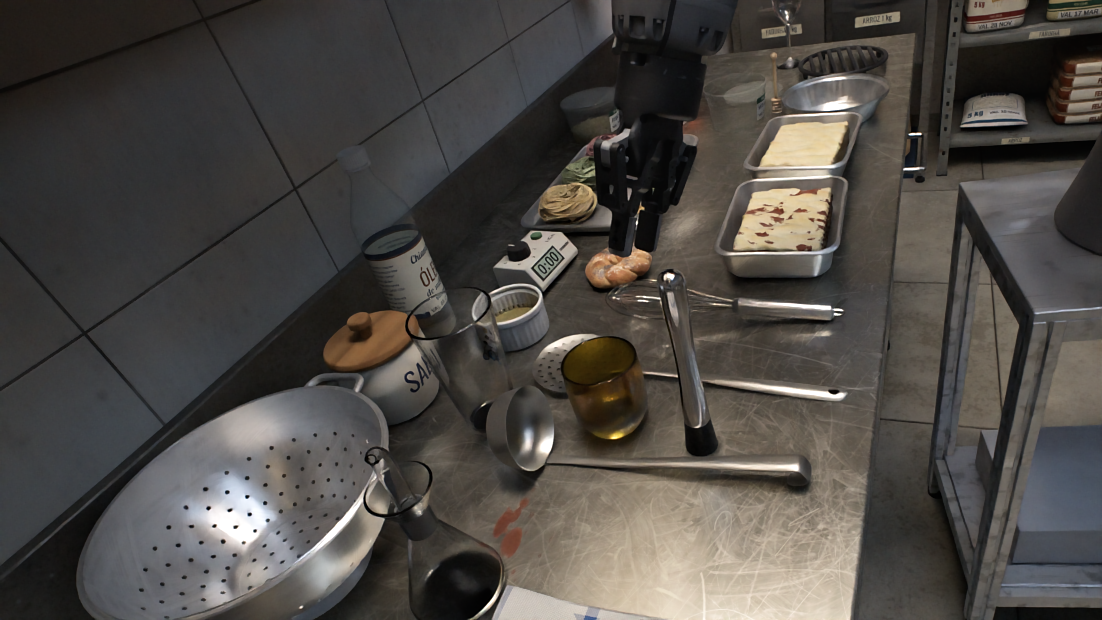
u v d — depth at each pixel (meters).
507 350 0.860
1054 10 2.352
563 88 1.427
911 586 1.434
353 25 0.921
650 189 0.645
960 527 1.364
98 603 0.516
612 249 0.625
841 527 0.565
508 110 1.282
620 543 0.598
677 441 0.681
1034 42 2.752
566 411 0.751
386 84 0.985
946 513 1.553
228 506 0.672
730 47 2.728
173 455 0.646
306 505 0.691
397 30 1.000
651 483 0.645
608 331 0.853
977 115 2.665
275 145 0.822
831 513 0.577
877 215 0.938
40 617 0.609
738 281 0.881
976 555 1.215
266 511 0.683
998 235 1.001
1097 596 1.205
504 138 1.237
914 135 1.354
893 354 2.001
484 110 1.212
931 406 1.813
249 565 0.644
